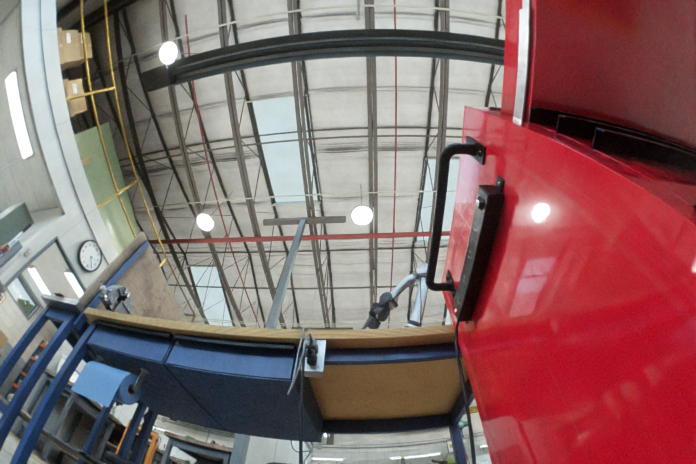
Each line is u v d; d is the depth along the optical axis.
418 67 4.327
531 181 0.376
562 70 0.397
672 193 0.166
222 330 0.844
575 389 0.249
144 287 1.366
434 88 4.486
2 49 1.138
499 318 0.489
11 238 1.702
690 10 0.219
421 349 0.827
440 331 0.824
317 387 0.996
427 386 0.998
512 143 0.421
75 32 1.971
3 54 1.184
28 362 2.818
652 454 0.106
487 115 0.503
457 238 0.747
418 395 1.040
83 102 2.457
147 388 0.903
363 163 5.746
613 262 0.214
